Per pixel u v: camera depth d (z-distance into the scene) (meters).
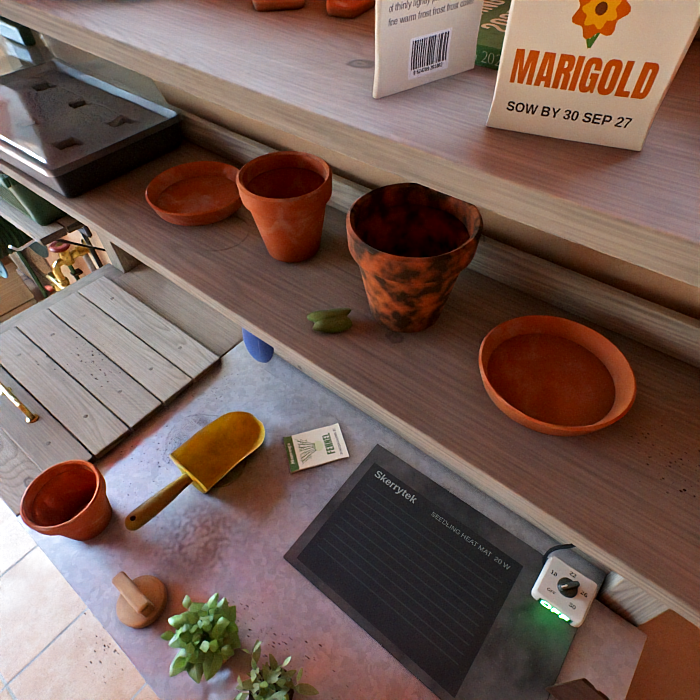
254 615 0.773
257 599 0.788
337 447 0.957
